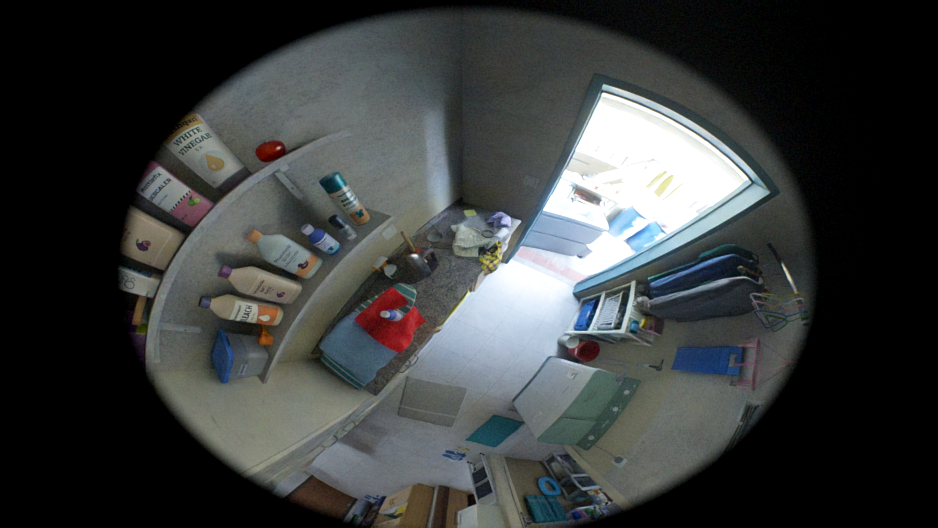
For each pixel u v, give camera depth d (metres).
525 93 0.251
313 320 0.582
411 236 0.976
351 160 0.337
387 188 0.571
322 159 0.256
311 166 0.247
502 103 0.337
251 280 0.193
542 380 1.114
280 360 0.398
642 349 0.767
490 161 0.745
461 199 1.173
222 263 0.151
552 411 0.656
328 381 0.522
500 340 1.560
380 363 0.550
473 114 0.441
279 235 0.240
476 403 1.198
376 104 0.199
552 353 1.472
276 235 0.232
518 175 0.771
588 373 0.747
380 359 0.563
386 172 0.497
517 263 1.970
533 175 0.724
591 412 0.543
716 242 0.286
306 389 0.360
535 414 0.737
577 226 1.417
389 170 0.500
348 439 0.711
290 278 0.349
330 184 0.272
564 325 1.620
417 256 0.737
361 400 0.518
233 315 0.153
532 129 0.438
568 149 0.468
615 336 1.090
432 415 1.091
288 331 0.296
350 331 0.624
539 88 0.206
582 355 1.374
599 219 1.355
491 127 0.501
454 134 0.564
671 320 0.664
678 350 0.453
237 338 0.181
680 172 0.748
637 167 1.164
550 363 1.260
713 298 0.279
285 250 0.263
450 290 0.887
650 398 0.371
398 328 0.675
